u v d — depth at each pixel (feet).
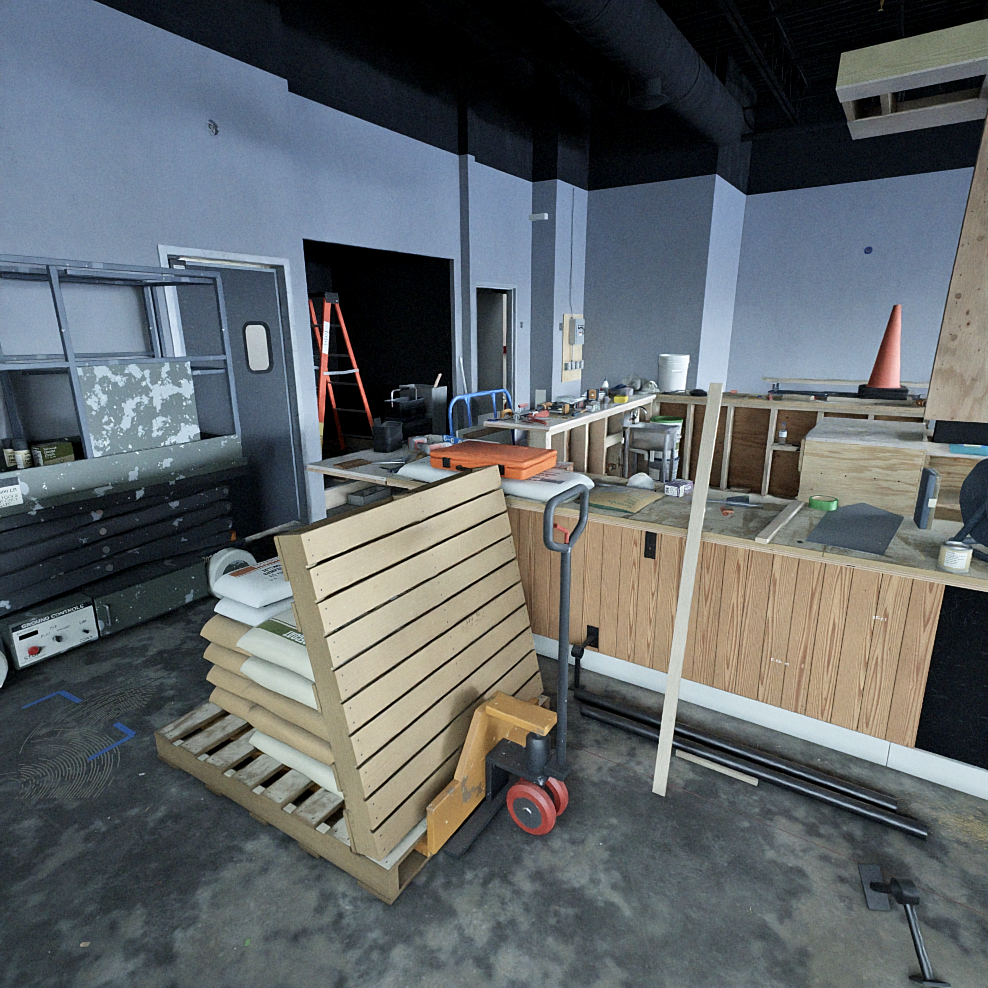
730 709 8.949
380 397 25.687
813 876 6.469
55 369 11.830
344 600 5.949
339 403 26.918
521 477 8.562
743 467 20.047
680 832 6.973
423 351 23.945
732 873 6.484
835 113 26.985
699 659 9.033
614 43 15.047
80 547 10.459
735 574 8.464
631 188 26.752
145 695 9.568
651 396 20.099
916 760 7.806
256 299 15.392
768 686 8.581
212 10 13.434
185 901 6.232
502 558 8.204
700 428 20.492
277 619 7.465
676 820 7.134
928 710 7.661
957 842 6.922
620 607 9.536
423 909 6.094
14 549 9.660
